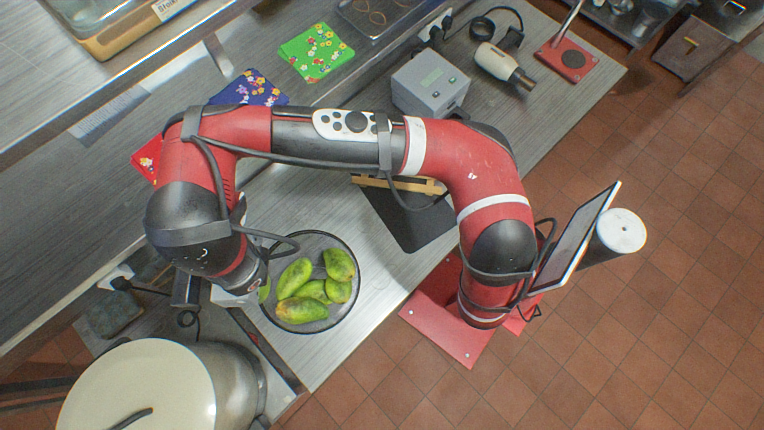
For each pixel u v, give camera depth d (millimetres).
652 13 2212
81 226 702
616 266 1990
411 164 515
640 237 603
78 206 716
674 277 1969
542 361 1829
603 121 2299
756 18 2095
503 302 609
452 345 1843
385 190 1179
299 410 1756
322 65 824
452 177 527
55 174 739
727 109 2328
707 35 2119
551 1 2639
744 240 2038
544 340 1862
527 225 464
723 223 2072
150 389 867
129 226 702
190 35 483
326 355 1016
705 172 2179
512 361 1829
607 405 1762
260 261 486
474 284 560
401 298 1069
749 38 1905
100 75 452
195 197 379
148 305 1727
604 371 1813
